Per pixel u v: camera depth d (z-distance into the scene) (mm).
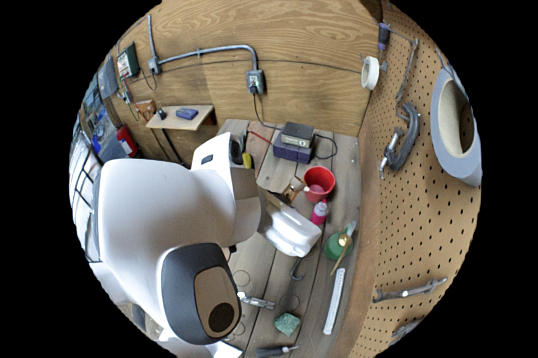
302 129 705
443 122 118
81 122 1613
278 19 522
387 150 352
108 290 74
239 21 547
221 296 112
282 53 658
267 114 959
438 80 103
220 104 966
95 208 60
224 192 163
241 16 524
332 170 744
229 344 362
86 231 489
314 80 733
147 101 1003
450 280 68
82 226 461
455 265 76
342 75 671
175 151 1451
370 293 326
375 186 519
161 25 518
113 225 67
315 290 484
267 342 375
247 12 505
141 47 627
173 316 78
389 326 148
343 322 387
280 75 753
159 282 85
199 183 144
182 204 115
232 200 166
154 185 101
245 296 478
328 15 455
